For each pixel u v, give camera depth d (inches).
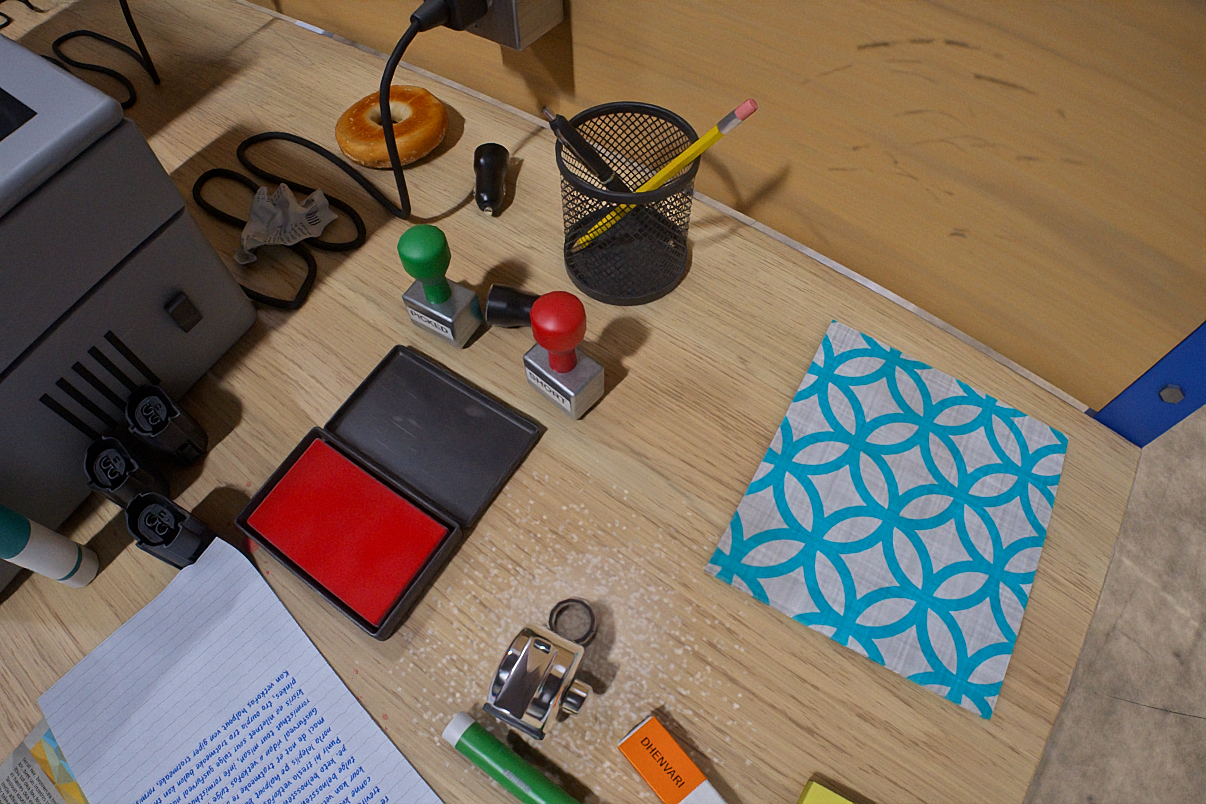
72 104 10.74
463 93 21.57
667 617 13.48
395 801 11.75
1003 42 10.80
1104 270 12.71
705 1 14.07
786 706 12.57
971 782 11.68
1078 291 13.50
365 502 14.15
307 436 14.85
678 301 17.24
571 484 14.90
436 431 15.43
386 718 12.55
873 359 16.15
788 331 16.77
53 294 11.54
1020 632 13.05
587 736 12.39
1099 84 10.21
